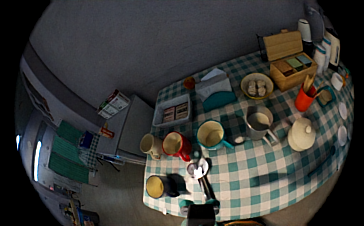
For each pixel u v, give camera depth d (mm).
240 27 418
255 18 347
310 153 126
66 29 248
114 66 631
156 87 827
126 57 586
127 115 654
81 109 883
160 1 324
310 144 112
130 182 1277
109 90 832
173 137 402
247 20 372
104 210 1064
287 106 255
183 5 350
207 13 381
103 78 709
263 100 327
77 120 958
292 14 198
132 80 756
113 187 1375
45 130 2942
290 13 202
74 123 1650
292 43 209
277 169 184
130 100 736
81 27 310
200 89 354
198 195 264
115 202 1126
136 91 859
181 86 648
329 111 104
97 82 737
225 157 301
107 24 371
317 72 171
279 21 297
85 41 408
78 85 730
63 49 364
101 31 395
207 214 69
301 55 217
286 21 269
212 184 268
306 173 104
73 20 229
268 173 195
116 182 1416
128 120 647
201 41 522
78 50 441
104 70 646
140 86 813
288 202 91
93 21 317
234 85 440
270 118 216
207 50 568
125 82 768
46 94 473
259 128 237
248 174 230
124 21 386
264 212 121
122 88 822
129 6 318
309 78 132
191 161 354
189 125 453
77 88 762
